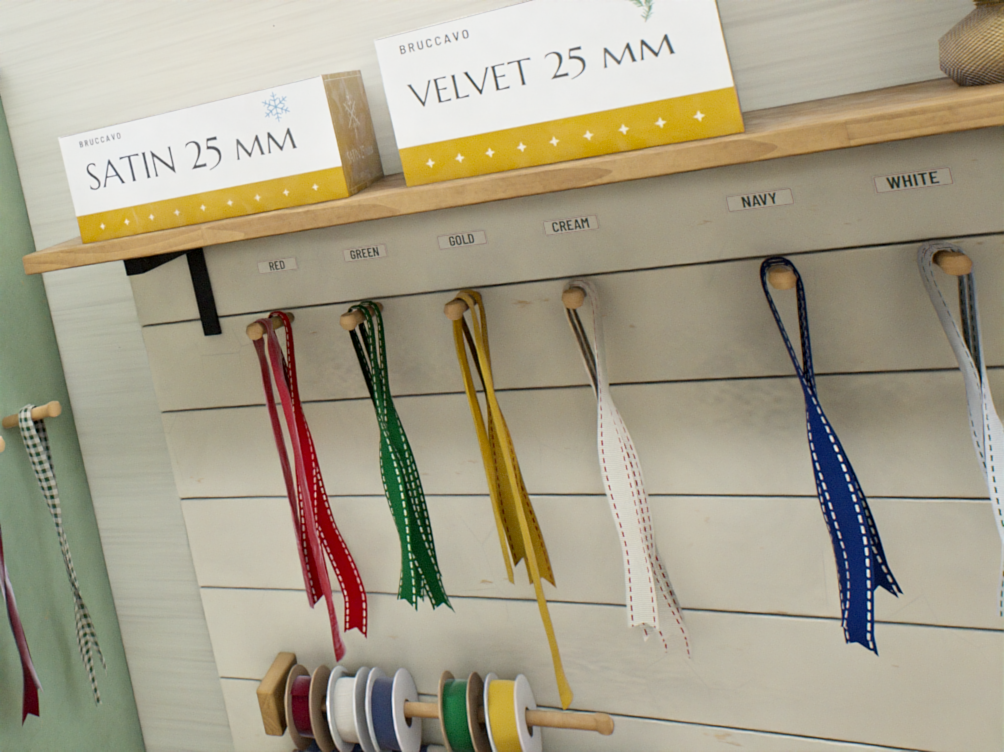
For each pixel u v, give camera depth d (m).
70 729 1.197
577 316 0.969
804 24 0.901
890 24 0.875
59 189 1.289
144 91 1.214
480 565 1.068
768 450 0.934
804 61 0.904
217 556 1.216
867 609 0.830
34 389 1.253
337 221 0.909
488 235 1.023
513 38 0.841
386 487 1.025
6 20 1.297
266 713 1.121
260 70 1.140
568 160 0.832
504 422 1.006
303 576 1.075
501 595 1.062
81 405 1.311
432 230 1.049
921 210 0.863
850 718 0.933
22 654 1.057
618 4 0.800
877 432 0.896
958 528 0.880
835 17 0.891
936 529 0.886
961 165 0.848
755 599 0.954
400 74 0.891
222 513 1.206
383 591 1.122
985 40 0.739
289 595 1.177
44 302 1.305
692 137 0.786
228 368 1.180
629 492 0.916
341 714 1.076
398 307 1.075
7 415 1.200
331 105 0.935
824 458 0.846
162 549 1.277
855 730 0.933
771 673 0.957
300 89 0.936
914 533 0.894
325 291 1.112
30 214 1.315
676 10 0.781
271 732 1.120
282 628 1.186
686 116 0.787
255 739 1.221
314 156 0.937
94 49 1.240
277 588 1.189
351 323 0.989
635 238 0.962
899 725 0.917
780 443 0.929
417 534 1.023
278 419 1.080
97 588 1.291
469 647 1.085
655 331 0.964
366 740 1.068
